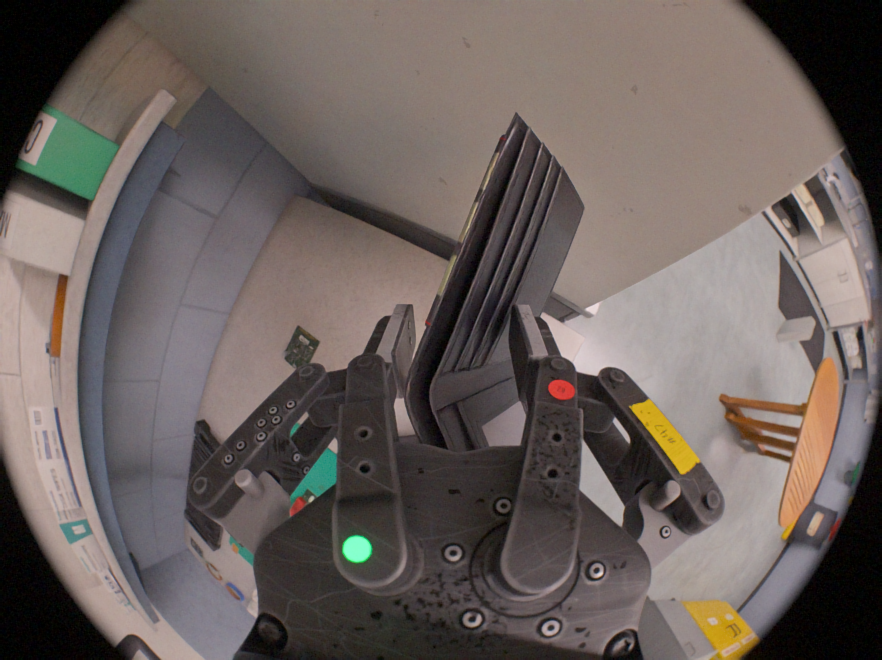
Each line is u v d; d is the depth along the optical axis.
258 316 0.562
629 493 0.057
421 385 0.112
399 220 0.552
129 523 0.317
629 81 0.078
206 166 0.340
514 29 0.083
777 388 0.884
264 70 0.179
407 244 0.515
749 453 0.904
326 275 0.539
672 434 0.052
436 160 0.269
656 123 0.090
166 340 0.426
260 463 0.058
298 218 0.569
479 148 0.214
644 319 1.186
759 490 0.799
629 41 0.054
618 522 1.086
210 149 0.326
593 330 1.234
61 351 0.078
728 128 0.054
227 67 0.171
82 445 0.107
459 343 0.106
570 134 0.144
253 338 0.559
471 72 0.131
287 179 0.544
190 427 0.572
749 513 0.788
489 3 0.070
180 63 0.146
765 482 0.789
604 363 1.209
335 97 0.213
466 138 0.209
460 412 0.115
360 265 0.527
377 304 0.513
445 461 0.057
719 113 0.051
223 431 0.558
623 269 0.257
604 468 0.070
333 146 0.338
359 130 0.268
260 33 0.115
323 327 0.528
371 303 0.515
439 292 0.093
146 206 0.143
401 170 0.330
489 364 0.132
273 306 0.556
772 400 0.891
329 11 0.094
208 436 0.533
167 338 0.427
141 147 0.098
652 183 0.133
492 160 0.076
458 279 0.094
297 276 0.552
